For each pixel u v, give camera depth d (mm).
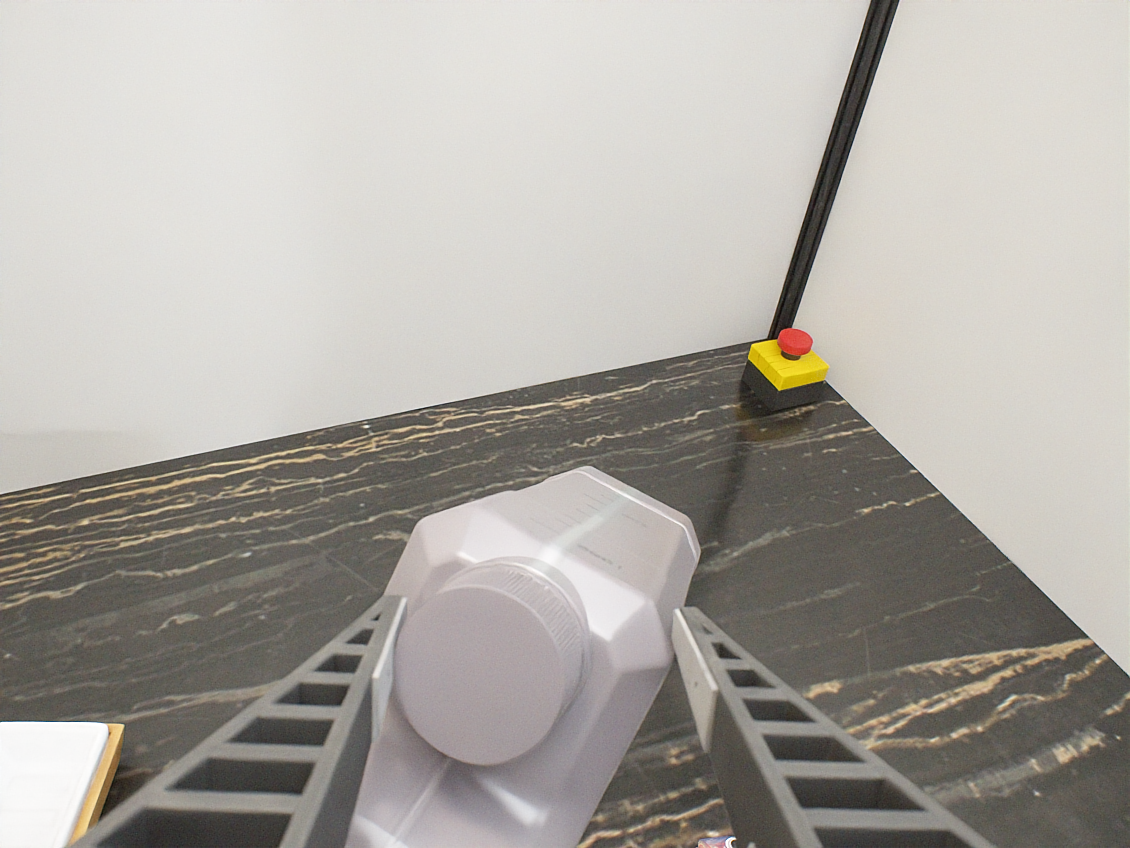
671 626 184
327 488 788
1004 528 781
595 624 166
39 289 641
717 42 735
